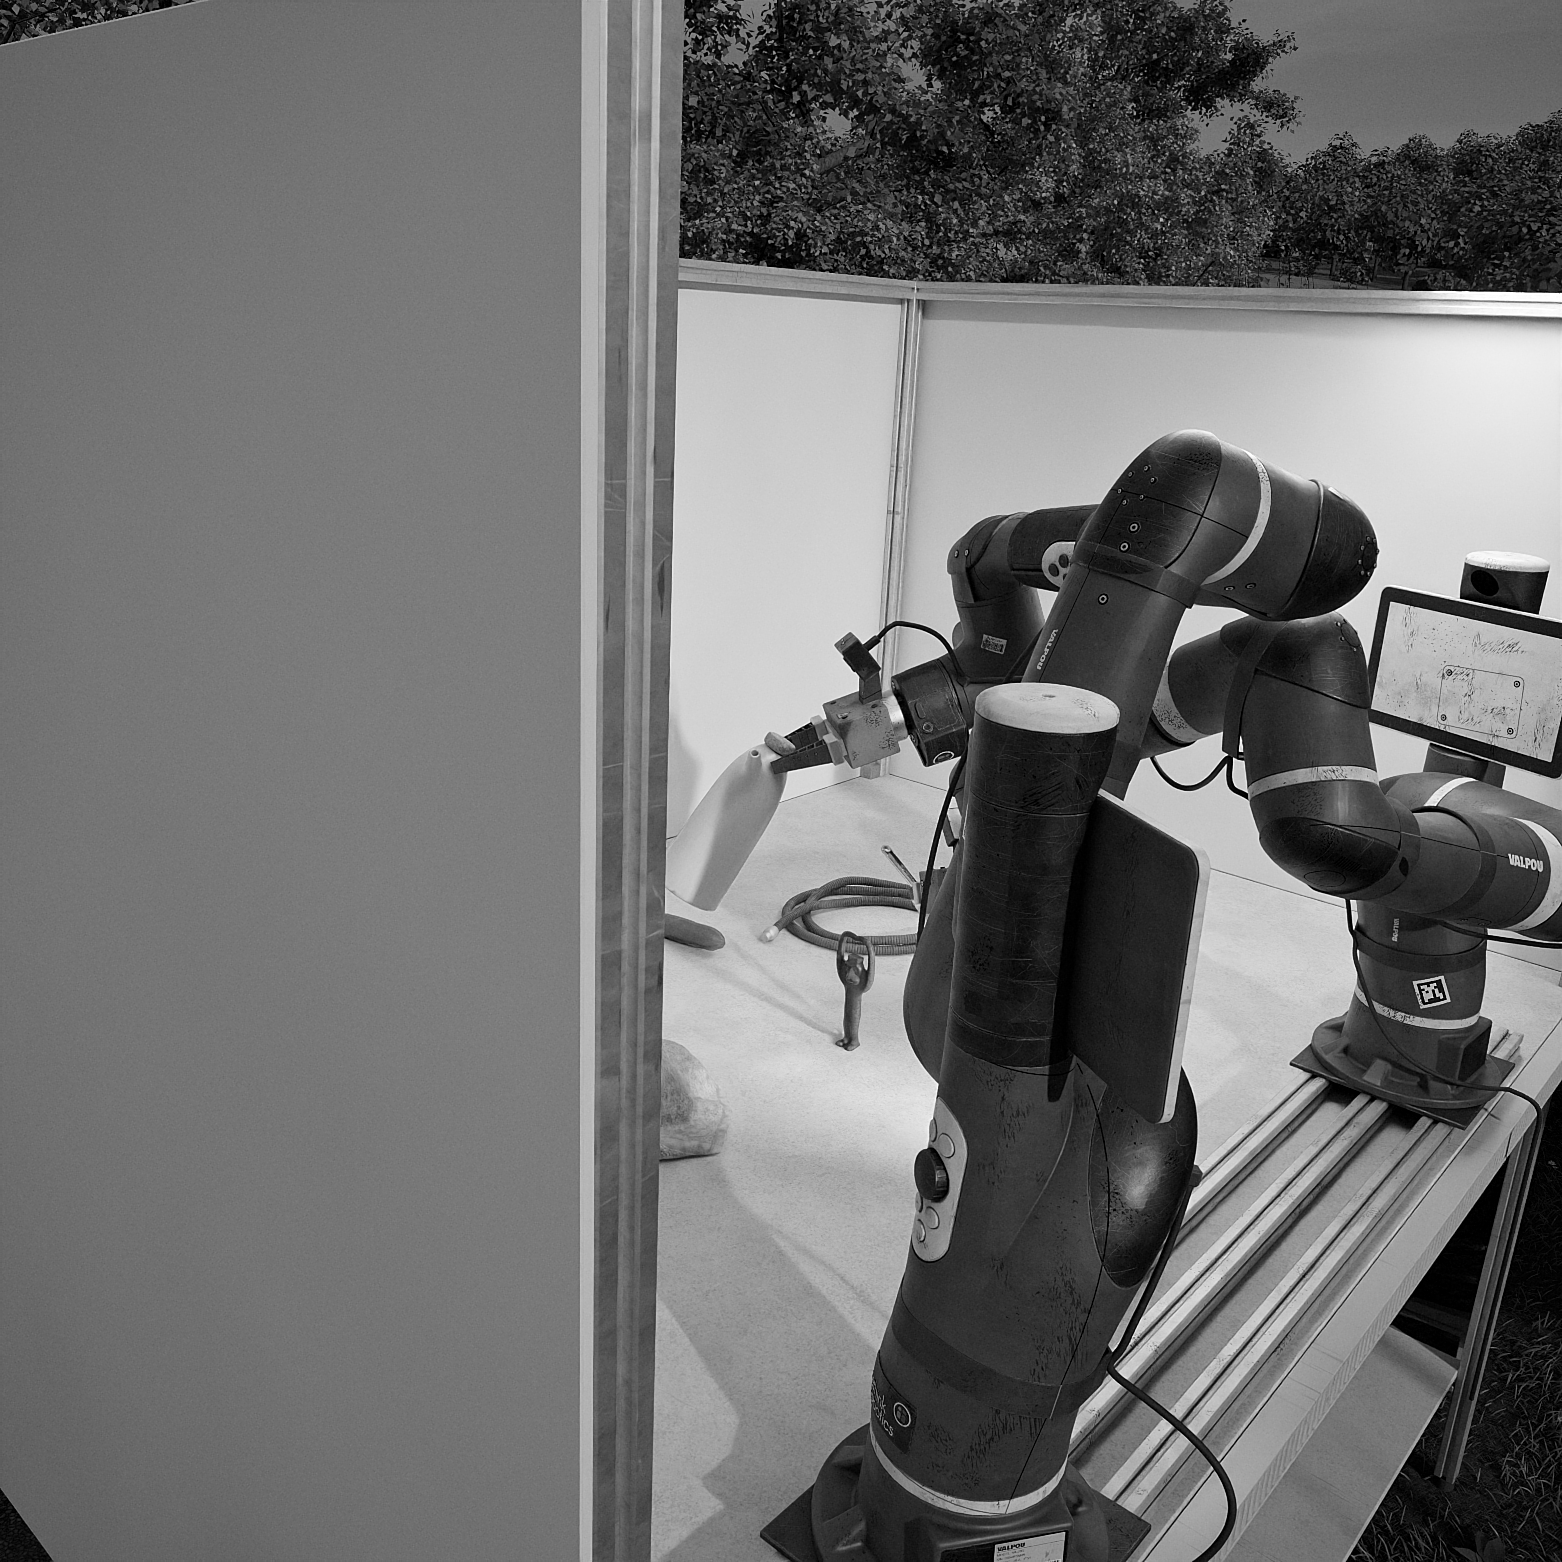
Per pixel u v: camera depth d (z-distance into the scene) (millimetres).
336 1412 605
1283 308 2068
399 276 412
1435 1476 2281
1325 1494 1960
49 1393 888
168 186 489
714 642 2348
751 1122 1541
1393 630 1581
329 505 462
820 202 13918
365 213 417
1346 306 2009
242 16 438
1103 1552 958
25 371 599
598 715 403
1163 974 735
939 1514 901
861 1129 1538
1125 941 763
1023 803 778
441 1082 490
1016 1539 898
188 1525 763
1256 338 2132
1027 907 795
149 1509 802
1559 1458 2350
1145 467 989
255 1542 701
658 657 415
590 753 403
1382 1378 2189
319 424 456
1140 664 981
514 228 375
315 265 439
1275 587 1037
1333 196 28198
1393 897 1185
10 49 547
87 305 548
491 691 424
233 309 477
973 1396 869
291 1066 566
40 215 559
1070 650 997
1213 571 992
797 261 13268
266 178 448
